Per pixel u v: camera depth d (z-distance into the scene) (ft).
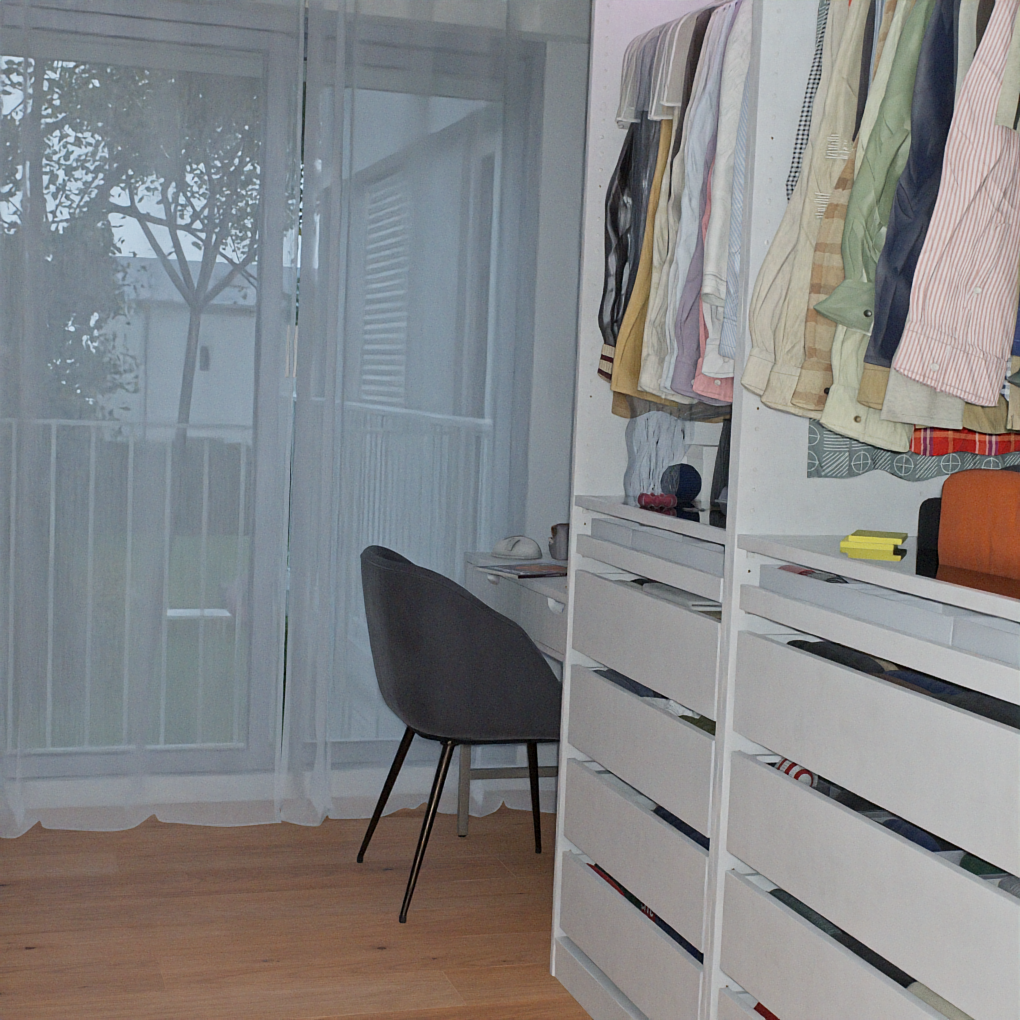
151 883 12.481
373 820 13.151
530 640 11.840
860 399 7.217
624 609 9.782
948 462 8.411
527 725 11.956
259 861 13.149
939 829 6.493
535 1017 10.178
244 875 12.772
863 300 7.090
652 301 9.751
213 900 12.146
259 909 11.988
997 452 8.085
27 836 13.567
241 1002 10.223
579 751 10.811
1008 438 8.110
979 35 6.711
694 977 8.729
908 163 6.934
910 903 6.689
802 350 7.778
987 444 8.064
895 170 7.078
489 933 11.677
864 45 7.530
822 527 8.444
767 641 7.966
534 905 12.337
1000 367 6.637
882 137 7.053
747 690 8.169
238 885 12.521
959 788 6.363
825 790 8.075
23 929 11.361
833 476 8.245
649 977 9.325
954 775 6.398
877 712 6.963
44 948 11.013
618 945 9.792
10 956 10.839
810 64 8.190
